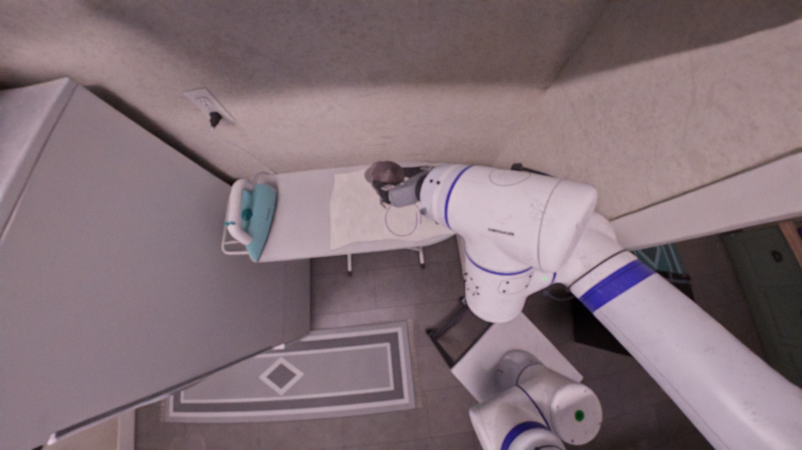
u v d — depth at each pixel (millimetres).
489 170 234
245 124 587
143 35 325
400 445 1242
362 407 1294
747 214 224
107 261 389
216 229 718
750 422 136
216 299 687
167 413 1233
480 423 511
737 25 207
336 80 501
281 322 1077
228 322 727
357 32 403
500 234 209
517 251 204
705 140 268
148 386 435
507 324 799
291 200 737
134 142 455
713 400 157
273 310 1019
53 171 300
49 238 293
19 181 257
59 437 267
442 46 448
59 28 275
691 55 261
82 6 259
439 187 265
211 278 676
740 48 209
